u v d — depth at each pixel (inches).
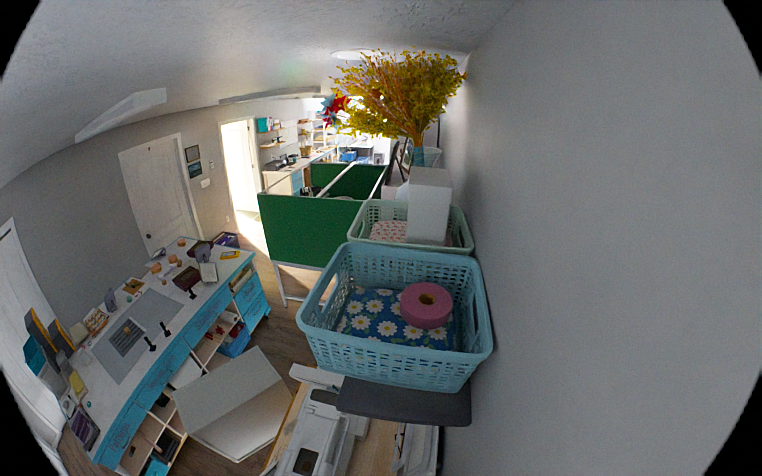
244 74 34.23
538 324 7.01
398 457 36.11
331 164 125.64
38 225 26.94
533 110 8.60
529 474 4.06
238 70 29.43
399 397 12.36
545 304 6.84
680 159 1.98
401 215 28.60
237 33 13.60
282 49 21.64
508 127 11.89
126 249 78.15
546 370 5.73
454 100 37.18
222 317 77.74
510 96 11.32
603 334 3.77
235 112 148.27
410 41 20.47
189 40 11.71
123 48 7.34
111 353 36.56
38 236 26.91
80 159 47.04
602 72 3.89
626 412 2.16
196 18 8.64
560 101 6.34
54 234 36.12
